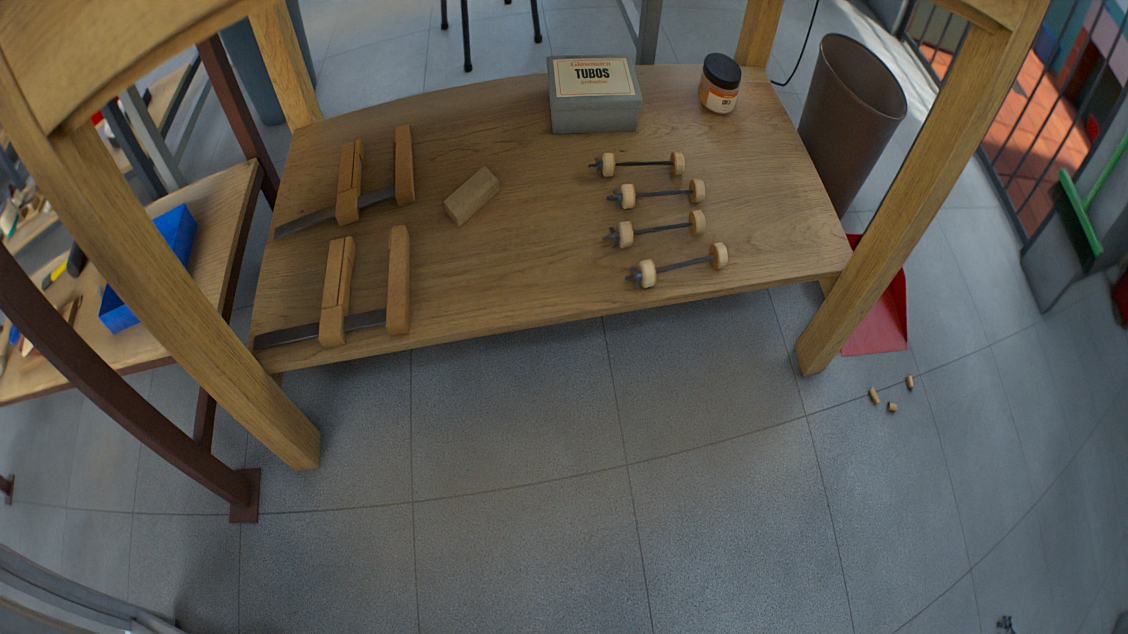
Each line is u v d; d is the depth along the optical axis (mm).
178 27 197
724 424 820
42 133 177
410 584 699
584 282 675
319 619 661
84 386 345
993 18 262
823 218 743
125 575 626
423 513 749
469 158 778
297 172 778
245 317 902
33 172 191
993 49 306
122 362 639
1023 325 925
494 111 831
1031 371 858
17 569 234
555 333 894
